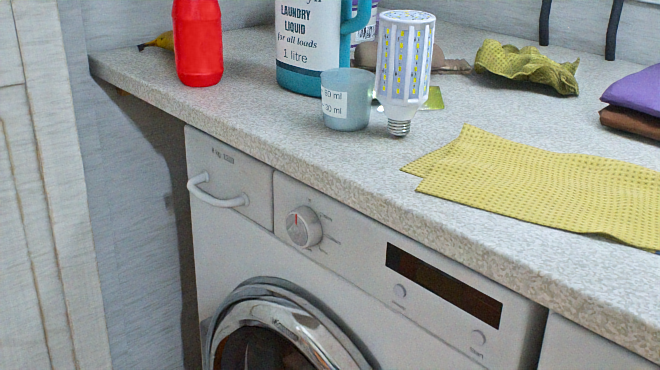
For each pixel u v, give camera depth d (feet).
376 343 2.624
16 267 3.053
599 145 2.454
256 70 3.221
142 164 3.879
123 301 4.123
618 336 1.567
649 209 1.975
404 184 2.115
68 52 3.195
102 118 3.609
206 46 2.862
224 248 3.337
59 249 3.151
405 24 2.213
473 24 4.200
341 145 2.394
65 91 2.906
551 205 1.988
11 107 2.810
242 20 4.017
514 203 1.996
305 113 2.689
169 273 4.297
